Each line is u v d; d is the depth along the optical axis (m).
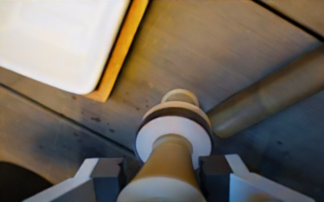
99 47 0.135
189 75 0.184
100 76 0.144
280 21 0.166
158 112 0.125
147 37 0.178
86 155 0.216
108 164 0.097
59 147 0.216
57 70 0.148
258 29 0.169
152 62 0.184
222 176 0.088
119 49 0.147
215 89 0.185
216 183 0.089
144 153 0.125
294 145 0.193
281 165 0.200
